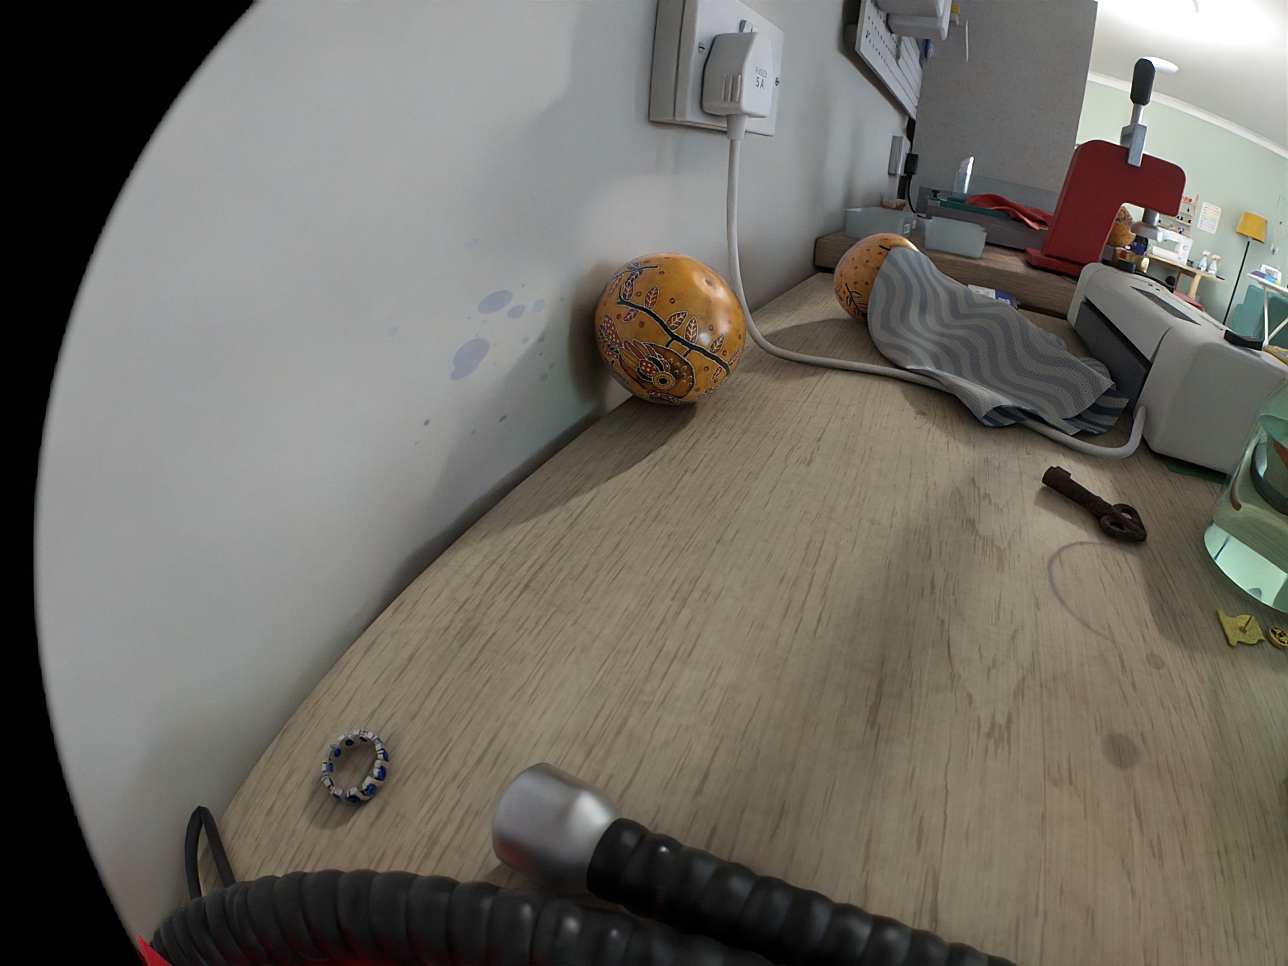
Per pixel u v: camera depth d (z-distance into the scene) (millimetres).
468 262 159
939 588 187
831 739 136
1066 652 169
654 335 226
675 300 226
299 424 110
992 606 183
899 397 317
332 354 115
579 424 265
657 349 229
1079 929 100
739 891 87
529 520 192
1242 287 4600
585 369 257
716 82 221
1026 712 149
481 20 105
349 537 138
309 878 56
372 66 78
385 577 158
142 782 51
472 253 159
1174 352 273
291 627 117
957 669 159
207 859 64
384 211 114
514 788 89
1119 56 3010
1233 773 134
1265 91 2367
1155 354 303
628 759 124
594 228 226
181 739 71
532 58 138
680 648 154
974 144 1095
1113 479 270
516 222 175
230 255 66
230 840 72
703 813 116
